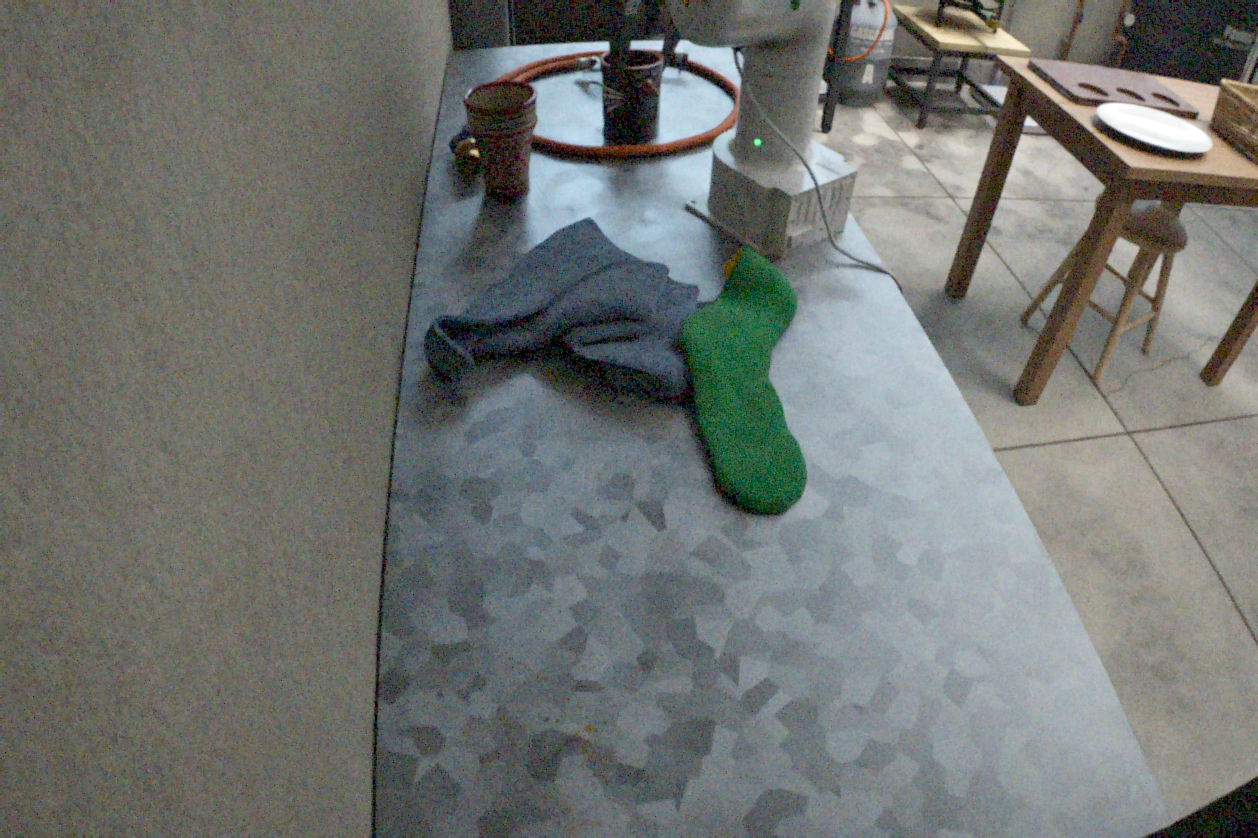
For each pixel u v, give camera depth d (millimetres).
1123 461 1820
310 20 392
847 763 417
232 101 281
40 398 153
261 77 315
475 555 510
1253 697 1344
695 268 744
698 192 848
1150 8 2945
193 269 246
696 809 398
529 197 830
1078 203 2779
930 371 654
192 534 231
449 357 618
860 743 426
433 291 708
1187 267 2518
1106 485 1762
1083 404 1964
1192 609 1507
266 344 320
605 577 503
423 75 865
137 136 203
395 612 477
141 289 207
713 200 792
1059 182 2893
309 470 369
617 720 434
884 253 2417
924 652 468
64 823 135
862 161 2868
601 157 896
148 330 211
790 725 434
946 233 2531
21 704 130
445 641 465
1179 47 2904
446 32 1137
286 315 349
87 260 176
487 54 1149
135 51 197
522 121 753
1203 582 1557
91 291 178
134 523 194
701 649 468
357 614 427
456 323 628
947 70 3394
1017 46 2893
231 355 279
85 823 143
